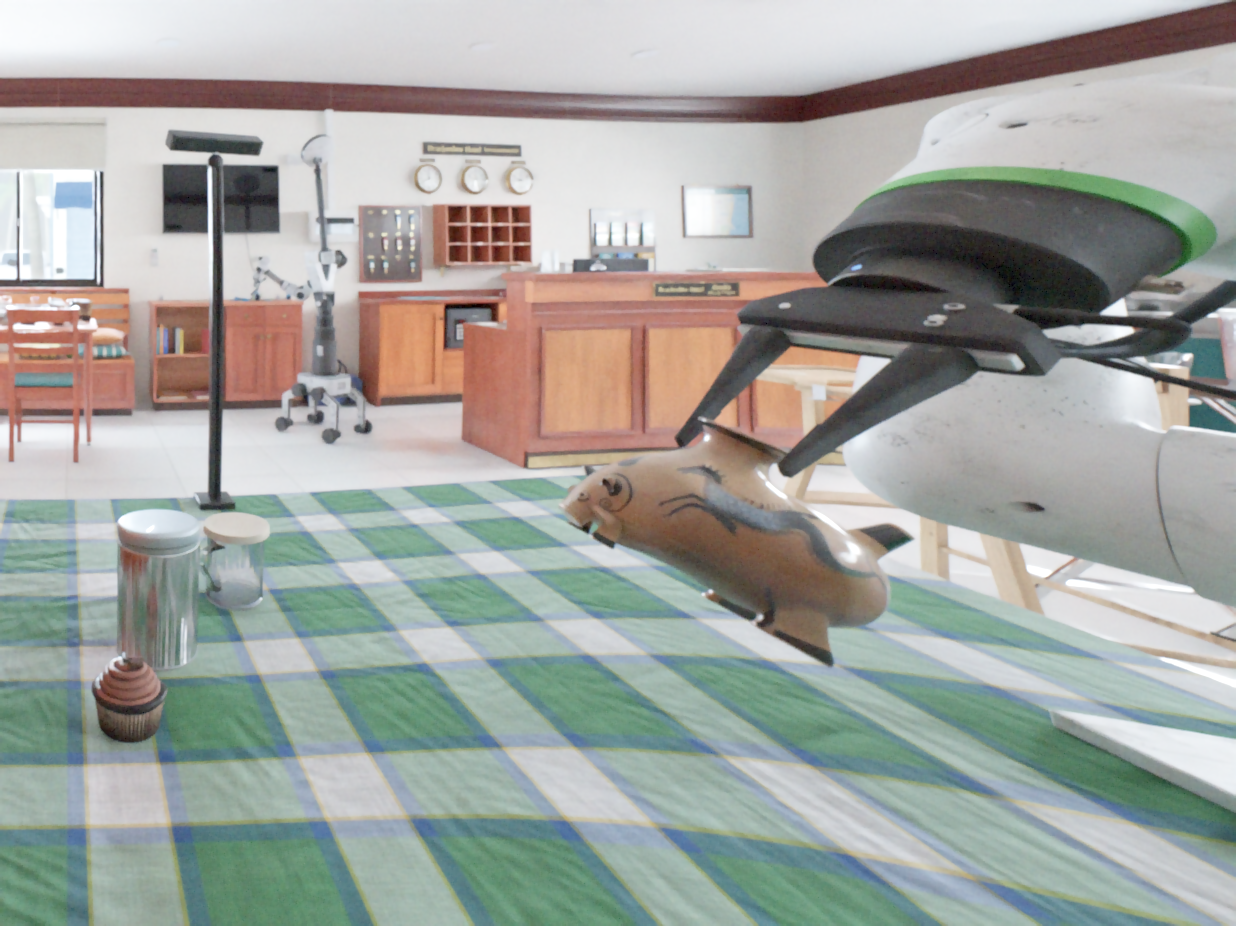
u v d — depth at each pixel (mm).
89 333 4201
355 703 560
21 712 559
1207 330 3645
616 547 851
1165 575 562
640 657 615
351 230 5442
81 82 5456
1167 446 556
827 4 3566
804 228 5554
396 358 5085
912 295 433
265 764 491
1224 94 440
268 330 5140
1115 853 483
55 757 502
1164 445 557
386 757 493
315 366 4366
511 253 5297
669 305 3408
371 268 5483
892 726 557
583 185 5542
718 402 457
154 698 526
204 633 692
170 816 442
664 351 3399
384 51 4575
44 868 402
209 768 488
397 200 5519
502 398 3633
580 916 383
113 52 4761
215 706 565
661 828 440
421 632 670
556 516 965
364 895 386
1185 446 553
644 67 4688
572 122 5554
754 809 463
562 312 3387
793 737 531
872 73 4922
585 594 732
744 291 3384
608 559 817
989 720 582
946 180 457
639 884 404
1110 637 2076
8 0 3767
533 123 5550
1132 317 384
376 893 387
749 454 410
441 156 5532
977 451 600
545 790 462
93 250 5546
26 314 3846
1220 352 3599
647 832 436
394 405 5126
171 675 615
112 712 522
